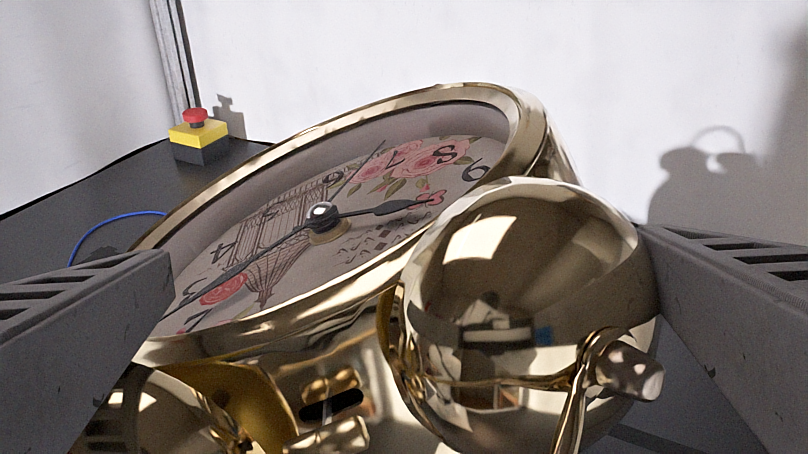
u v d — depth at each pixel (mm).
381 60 996
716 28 764
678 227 106
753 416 73
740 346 75
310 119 1120
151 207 995
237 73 1142
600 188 930
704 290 84
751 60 765
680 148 842
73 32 1017
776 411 68
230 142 1194
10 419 66
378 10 959
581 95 873
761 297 70
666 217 891
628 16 809
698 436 603
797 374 64
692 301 87
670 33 786
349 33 1006
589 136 896
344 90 1055
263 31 1071
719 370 80
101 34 1064
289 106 1119
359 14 984
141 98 1158
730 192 847
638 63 825
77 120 1053
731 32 761
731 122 806
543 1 848
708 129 821
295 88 1101
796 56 739
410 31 944
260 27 1071
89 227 949
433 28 931
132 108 1149
